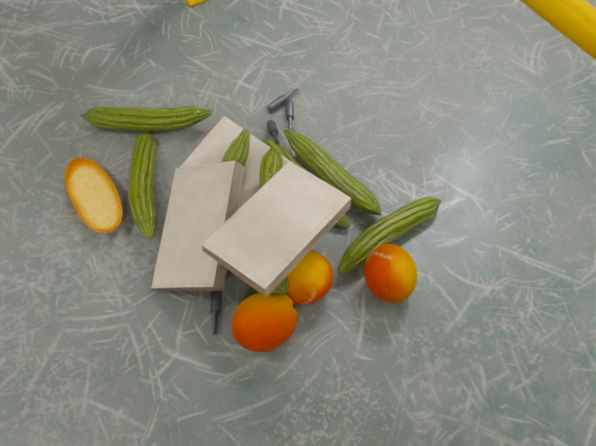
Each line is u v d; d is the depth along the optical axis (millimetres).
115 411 877
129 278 974
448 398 897
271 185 949
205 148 1050
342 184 1029
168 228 976
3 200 1035
